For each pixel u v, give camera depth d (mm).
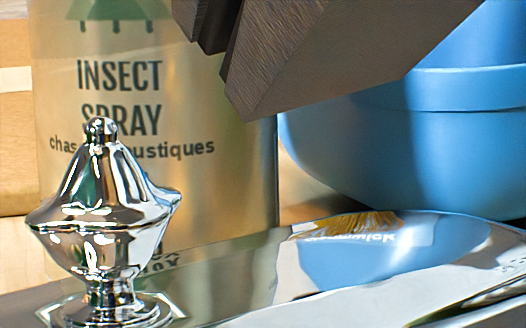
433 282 193
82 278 175
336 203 384
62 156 297
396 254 202
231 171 296
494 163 333
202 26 118
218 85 290
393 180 339
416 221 220
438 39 117
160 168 290
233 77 115
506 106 328
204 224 295
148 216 170
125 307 177
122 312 176
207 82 288
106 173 171
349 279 192
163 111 287
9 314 182
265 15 107
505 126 330
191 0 117
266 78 110
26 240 359
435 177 334
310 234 213
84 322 175
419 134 331
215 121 291
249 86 113
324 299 185
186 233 294
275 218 313
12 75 527
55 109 295
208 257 203
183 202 292
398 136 333
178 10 120
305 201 386
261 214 305
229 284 191
